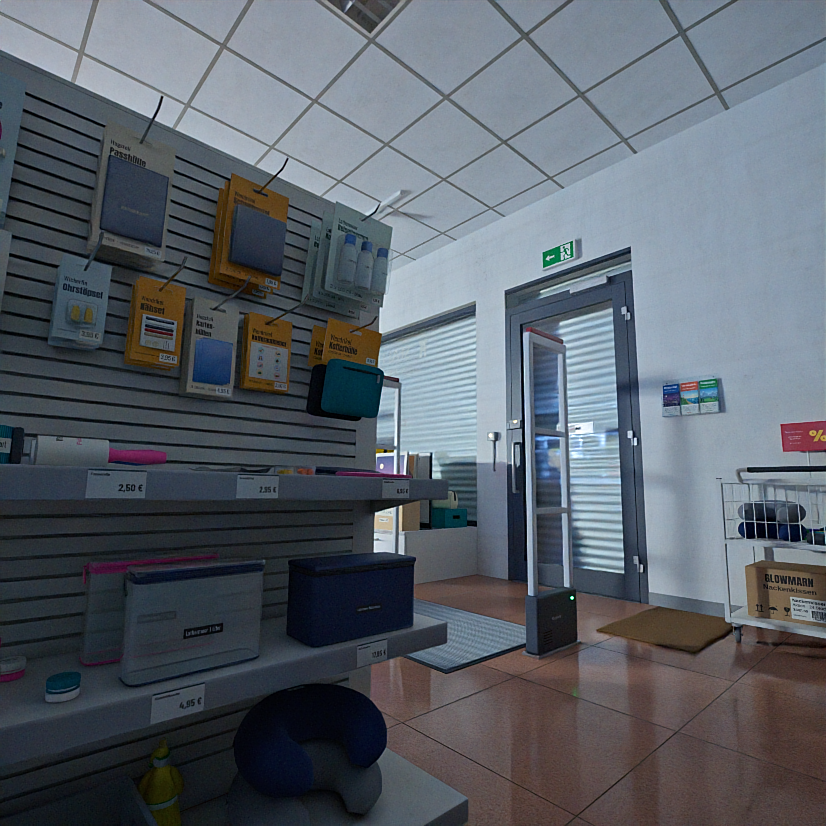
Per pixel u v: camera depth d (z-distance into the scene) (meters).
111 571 0.778
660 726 1.530
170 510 0.940
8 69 0.830
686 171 3.327
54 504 0.819
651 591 3.211
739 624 2.362
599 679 1.915
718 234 3.137
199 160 1.044
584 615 2.907
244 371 1.039
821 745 1.412
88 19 2.605
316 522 1.150
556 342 2.529
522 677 1.929
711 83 2.966
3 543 0.770
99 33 2.690
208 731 0.946
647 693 1.784
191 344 0.948
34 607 0.788
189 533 0.959
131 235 0.859
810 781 1.233
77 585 0.829
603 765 1.308
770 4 2.467
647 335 3.411
